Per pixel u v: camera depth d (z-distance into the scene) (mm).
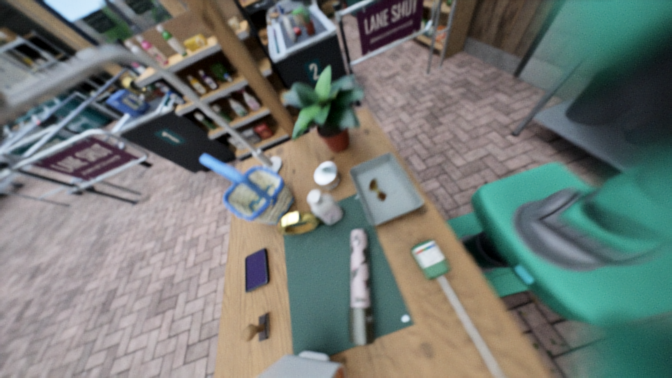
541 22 1442
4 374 1538
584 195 349
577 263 371
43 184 3642
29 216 3033
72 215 2665
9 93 3892
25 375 1479
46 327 1685
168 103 1600
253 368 368
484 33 1909
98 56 282
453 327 322
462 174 1396
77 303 1739
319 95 512
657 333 67
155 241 1908
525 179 517
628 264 309
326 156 639
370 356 331
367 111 712
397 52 2665
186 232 1855
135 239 2008
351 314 335
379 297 373
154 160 2901
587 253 369
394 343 332
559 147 1310
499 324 309
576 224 337
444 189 1371
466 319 312
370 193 508
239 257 515
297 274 443
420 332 330
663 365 58
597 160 1198
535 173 518
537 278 411
